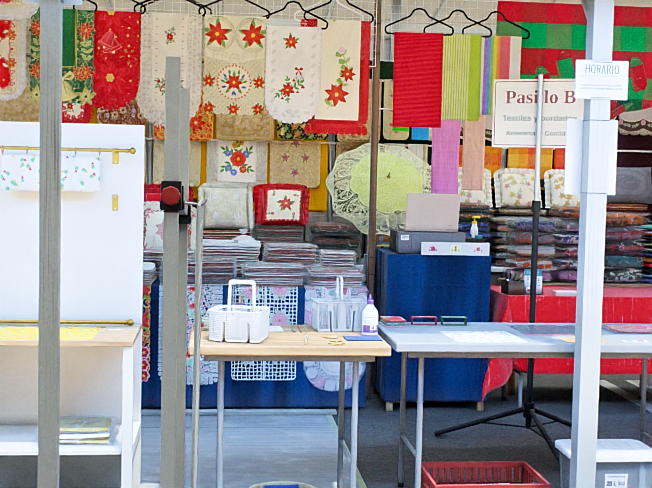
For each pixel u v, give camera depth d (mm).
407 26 11616
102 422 4264
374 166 6549
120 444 4178
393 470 5016
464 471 5027
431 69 6534
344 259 6659
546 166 8697
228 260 6172
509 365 6215
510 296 6168
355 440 4176
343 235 7937
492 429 5893
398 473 4747
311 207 8560
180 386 2428
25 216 4417
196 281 1833
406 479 4871
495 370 6071
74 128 4416
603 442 4671
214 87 6404
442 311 6285
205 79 6383
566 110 5396
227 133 8345
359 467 5055
